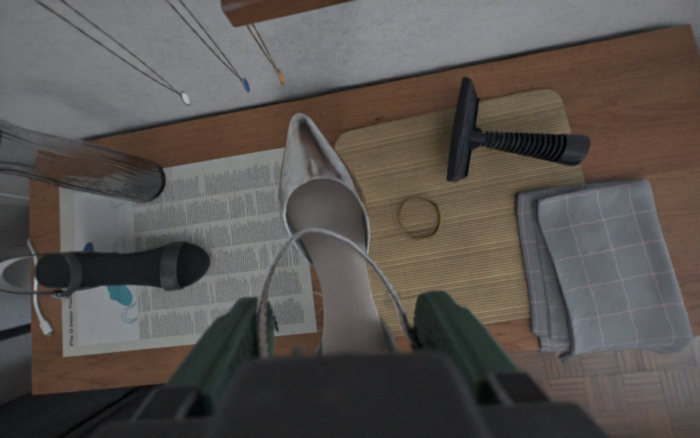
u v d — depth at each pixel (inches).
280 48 13.66
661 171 14.75
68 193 18.92
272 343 4.39
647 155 14.90
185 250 16.93
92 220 18.51
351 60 15.33
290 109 17.57
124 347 17.44
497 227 15.33
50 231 18.86
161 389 2.37
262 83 16.32
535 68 16.00
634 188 14.29
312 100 17.45
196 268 16.69
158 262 16.83
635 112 15.16
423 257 15.65
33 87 14.02
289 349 16.24
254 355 3.48
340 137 16.85
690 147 14.69
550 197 14.43
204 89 16.13
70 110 16.38
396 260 15.81
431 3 12.18
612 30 15.85
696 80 14.94
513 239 15.17
